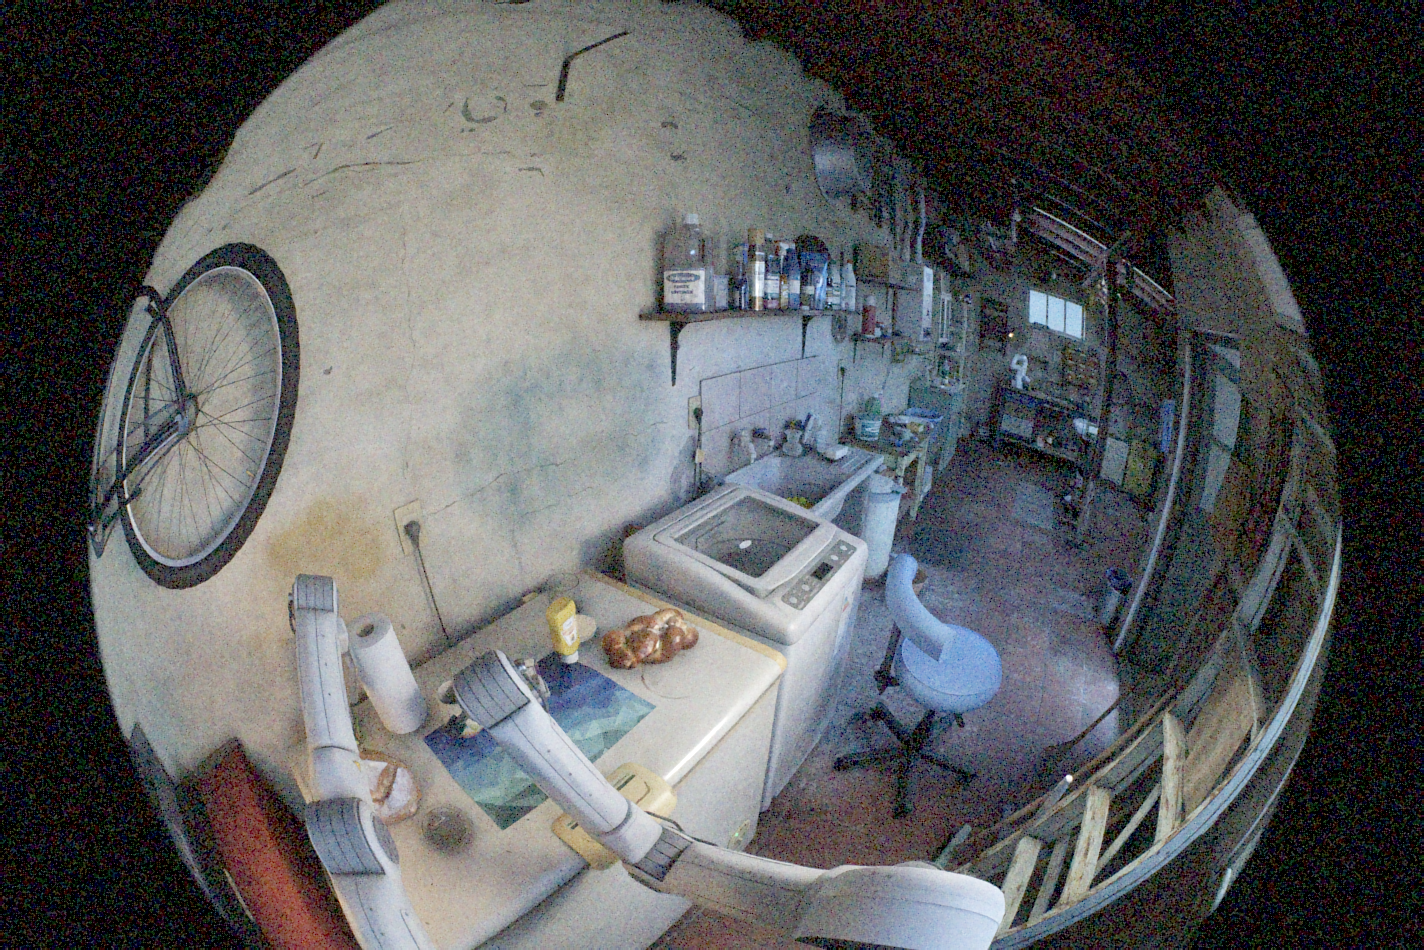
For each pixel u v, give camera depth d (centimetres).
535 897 57.9
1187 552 169.7
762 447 235.1
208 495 51.9
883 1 56.6
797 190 198.5
